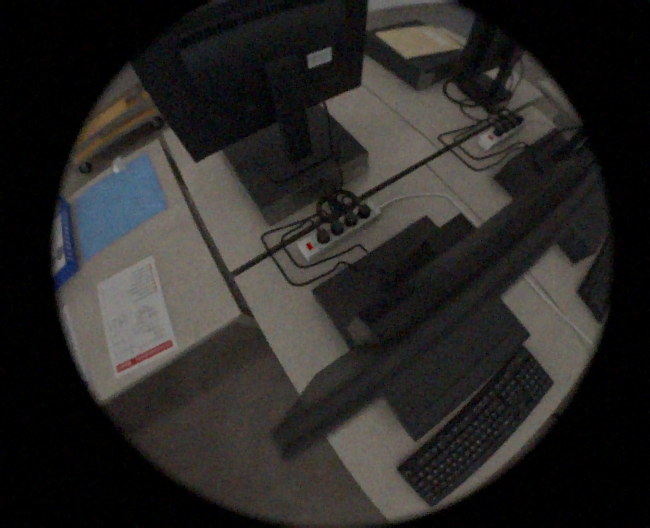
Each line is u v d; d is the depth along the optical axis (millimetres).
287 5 385
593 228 606
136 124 1732
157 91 394
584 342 577
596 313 588
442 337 137
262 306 634
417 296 174
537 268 663
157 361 580
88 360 571
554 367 559
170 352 589
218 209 745
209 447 1103
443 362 492
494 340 505
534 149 713
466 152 816
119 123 1693
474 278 165
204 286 655
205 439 1117
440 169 795
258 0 358
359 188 768
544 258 674
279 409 1180
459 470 468
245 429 1142
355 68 610
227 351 1285
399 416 456
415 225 611
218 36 366
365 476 487
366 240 701
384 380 131
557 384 542
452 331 138
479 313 141
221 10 340
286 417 140
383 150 826
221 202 755
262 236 702
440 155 884
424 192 760
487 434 494
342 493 1027
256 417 1164
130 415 1140
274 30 402
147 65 344
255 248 695
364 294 536
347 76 618
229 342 1303
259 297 643
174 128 472
